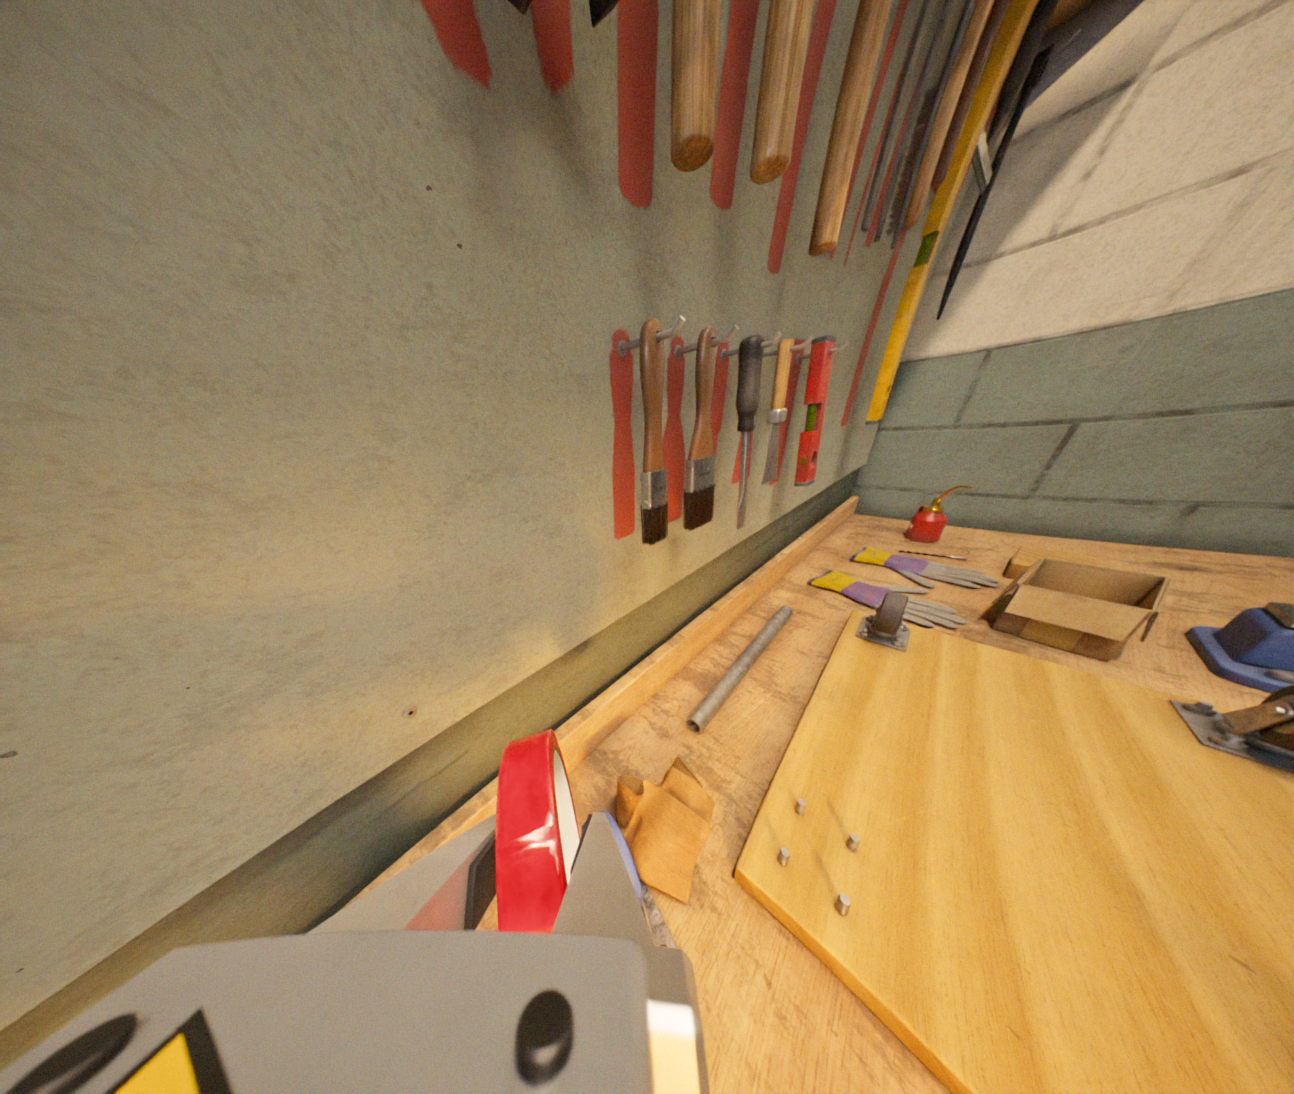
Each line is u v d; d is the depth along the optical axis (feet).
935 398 3.727
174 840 0.681
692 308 1.238
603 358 1.027
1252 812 1.380
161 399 0.525
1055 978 1.013
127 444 0.519
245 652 0.655
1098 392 3.187
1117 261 3.014
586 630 1.329
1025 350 3.324
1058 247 3.126
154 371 0.517
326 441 0.646
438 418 0.762
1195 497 3.118
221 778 0.692
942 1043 0.917
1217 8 2.743
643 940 0.231
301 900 0.990
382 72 0.601
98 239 0.480
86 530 0.520
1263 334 2.838
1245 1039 0.989
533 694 1.392
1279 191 2.730
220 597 0.613
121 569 0.545
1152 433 3.120
